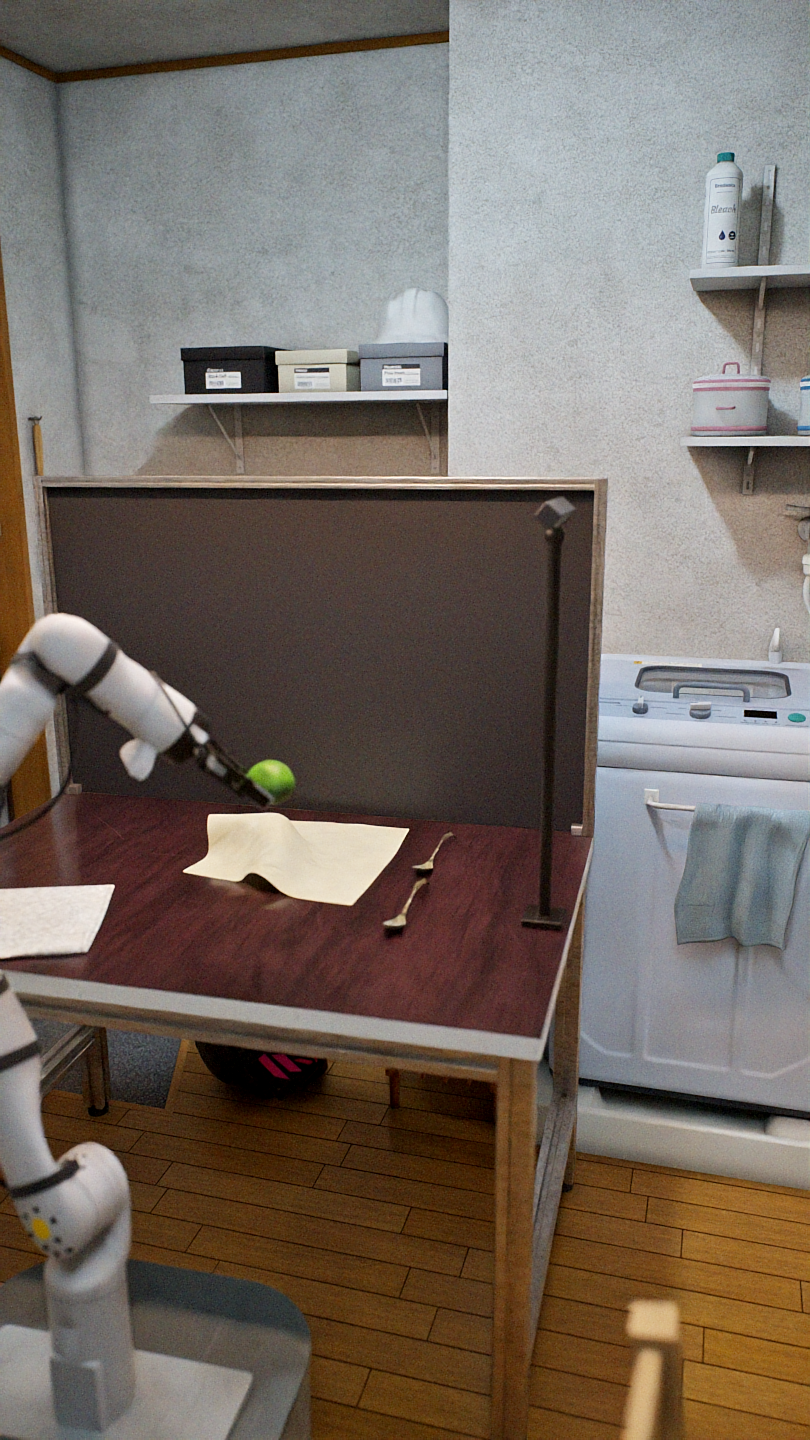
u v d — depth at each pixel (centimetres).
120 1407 132.3
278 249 302.9
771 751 208.3
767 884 208.5
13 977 153.3
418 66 281.5
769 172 237.2
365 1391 172.5
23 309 301.7
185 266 311.3
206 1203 214.6
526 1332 148.2
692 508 259.0
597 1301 189.8
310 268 301.8
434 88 281.7
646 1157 224.9
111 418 329.1
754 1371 175.4
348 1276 195.9
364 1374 175.6
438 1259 199.7
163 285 314.5
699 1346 180.3
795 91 232.5
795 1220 208.6
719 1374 174.9
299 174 296.4
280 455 317.3
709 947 221.7
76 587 216.9
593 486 185.4
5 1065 122.4
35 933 163.8
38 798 325.4
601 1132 226.3
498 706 201.2
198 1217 210.9
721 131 238.2
